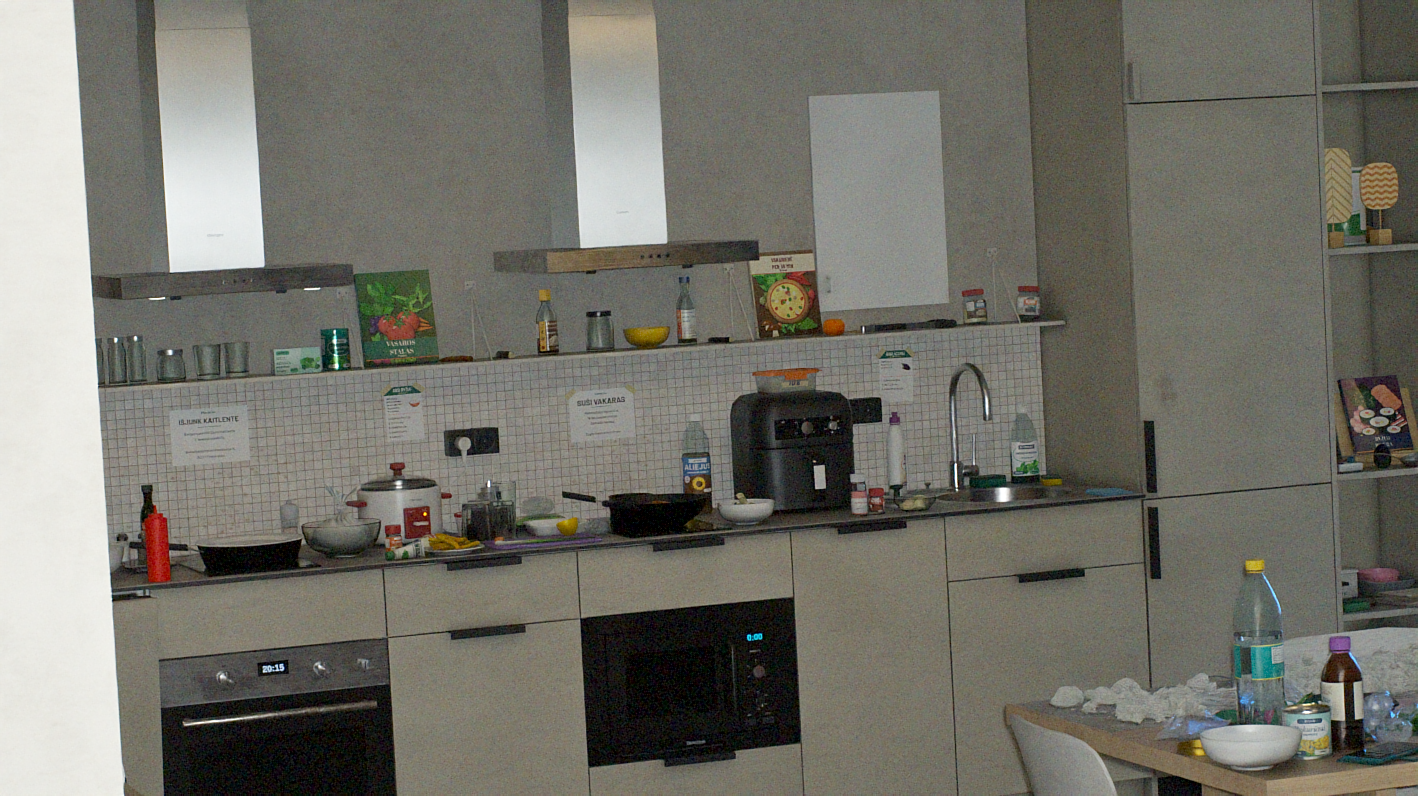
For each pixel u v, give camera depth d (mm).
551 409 9509
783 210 9736
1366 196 9770
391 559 8769
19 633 2734
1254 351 9611
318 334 9274
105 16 9034
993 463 9995
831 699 9201
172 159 8870
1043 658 9420
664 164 9604
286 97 9214
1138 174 9459
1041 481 9888
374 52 9295
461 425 9419
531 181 9468
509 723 8883
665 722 9034
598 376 9554
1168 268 9504
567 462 9532
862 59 9802
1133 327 9491
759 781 9138
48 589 2741
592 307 9547
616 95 9290
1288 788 5885
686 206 9632
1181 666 9573
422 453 9383
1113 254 9564
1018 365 10010
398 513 9073
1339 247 9766
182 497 9154
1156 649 9543
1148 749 6270
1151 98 9463
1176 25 9480
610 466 9578
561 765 8939
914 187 9855
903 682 9274
